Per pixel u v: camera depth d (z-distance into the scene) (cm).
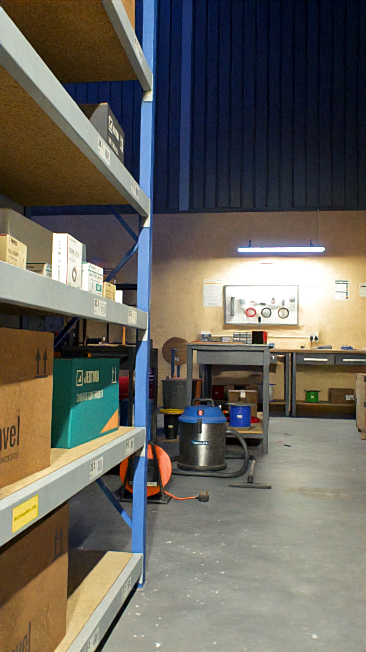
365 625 179.2
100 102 948.1
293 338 884.6
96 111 187.3
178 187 922.2
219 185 912.8
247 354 503.1
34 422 123.8
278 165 901.0
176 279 915.1
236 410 521.2
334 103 893.2
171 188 923.8
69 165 168.5
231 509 311.5
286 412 808.1
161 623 178.1
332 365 874.3
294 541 259.4
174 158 925.4
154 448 321.9
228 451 499.9
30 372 121.8
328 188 888.3
